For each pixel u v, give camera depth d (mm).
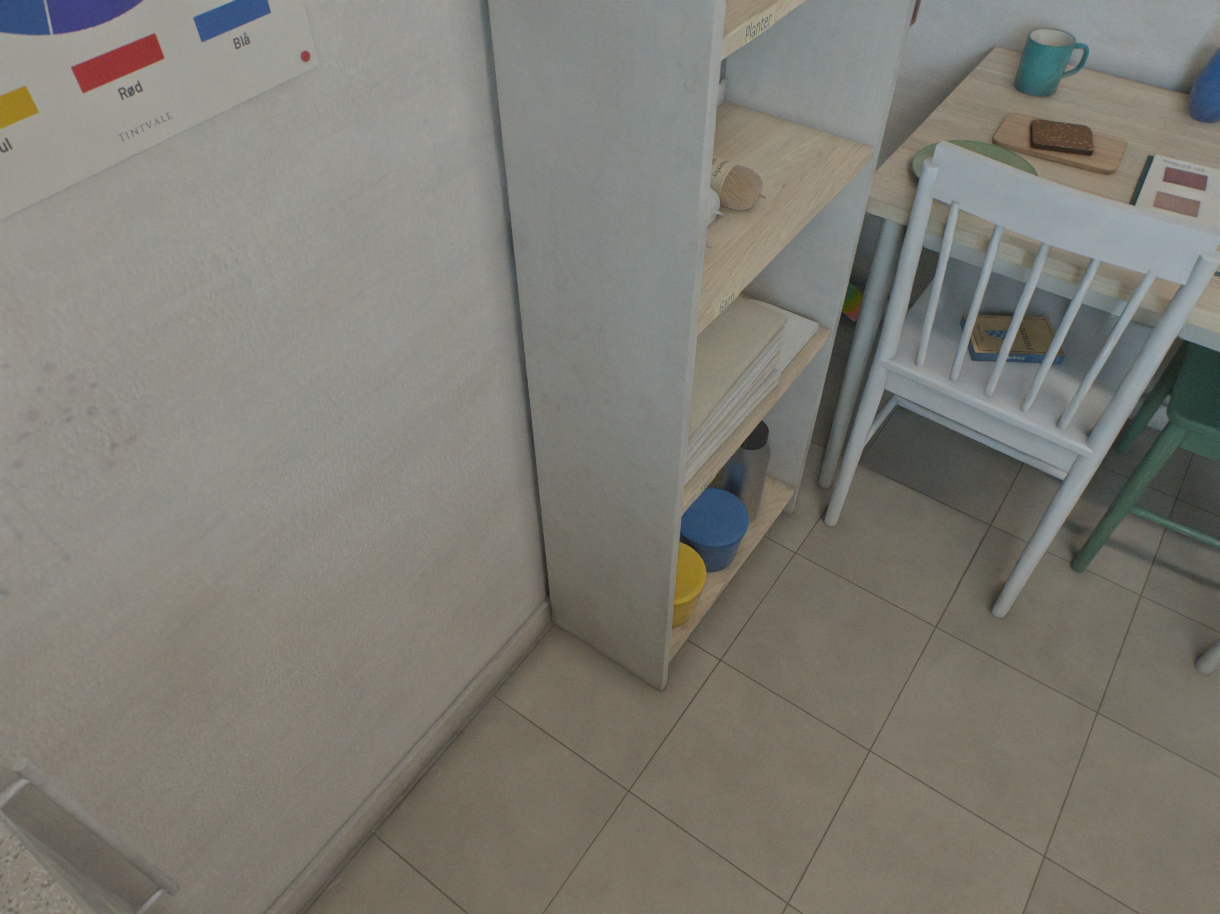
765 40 1270
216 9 664
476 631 1504
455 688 1534
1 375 653
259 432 891
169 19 638
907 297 1454
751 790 1511
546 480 1398
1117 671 1654
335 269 880
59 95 600
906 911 1382
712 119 817
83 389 712
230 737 1069
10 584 734
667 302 984
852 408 1771
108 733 899
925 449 2033
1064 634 1707
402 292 976
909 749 1557
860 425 1685
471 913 1386
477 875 1423
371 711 1326
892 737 1572
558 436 1296
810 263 1464
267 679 1080
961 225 1346
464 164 969
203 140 704
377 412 1031
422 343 1044
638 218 932
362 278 916
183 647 935
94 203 654
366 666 1258
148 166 676
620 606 1517
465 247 1033
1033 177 1179
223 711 1036
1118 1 1611
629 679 1652
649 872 1424
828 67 1239
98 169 643
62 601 784
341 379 956
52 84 594
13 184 601
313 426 952
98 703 871
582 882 1415
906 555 1835
